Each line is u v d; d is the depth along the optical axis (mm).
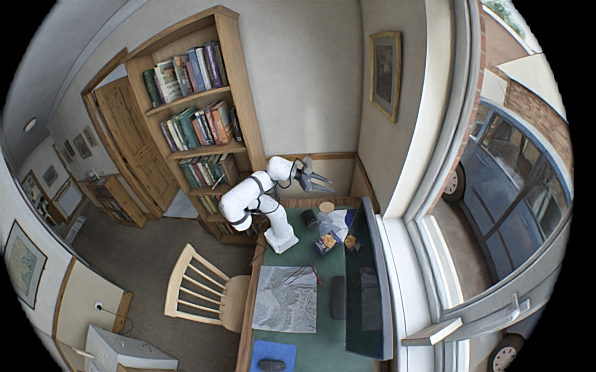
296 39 752
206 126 965
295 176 657
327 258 825
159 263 1630
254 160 1013
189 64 718
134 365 406
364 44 700
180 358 839
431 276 464
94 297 760
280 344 532
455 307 283
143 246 1820
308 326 583
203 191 1268
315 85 927
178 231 1986
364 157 1039
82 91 808
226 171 1181
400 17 322
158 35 496
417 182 597
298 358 477
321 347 503
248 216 612
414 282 511
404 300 472
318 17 650
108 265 1544
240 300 948
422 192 584
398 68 442
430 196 549
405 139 526
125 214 1939
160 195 2202
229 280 1053
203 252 1734
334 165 1308
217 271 953
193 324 1126
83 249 1716
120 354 370
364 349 297
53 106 754
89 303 665
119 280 1395
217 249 1754
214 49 659
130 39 645
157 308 1207
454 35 211
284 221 794
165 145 1024
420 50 309
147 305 1214
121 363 323
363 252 491
